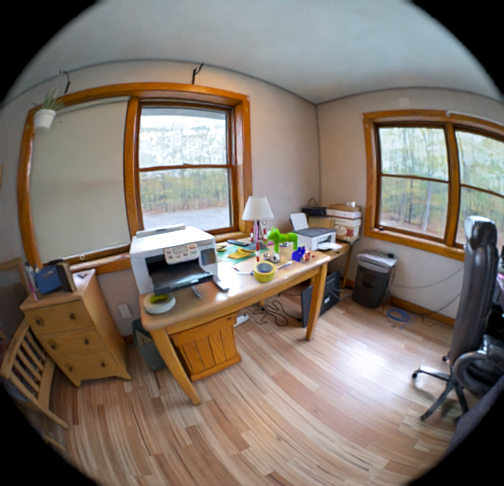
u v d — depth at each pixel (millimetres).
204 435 531
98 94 593
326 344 1203
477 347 209
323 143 1905
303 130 1764
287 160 1721
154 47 571
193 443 465
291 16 411
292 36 626
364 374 845
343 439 434
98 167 854
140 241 792
